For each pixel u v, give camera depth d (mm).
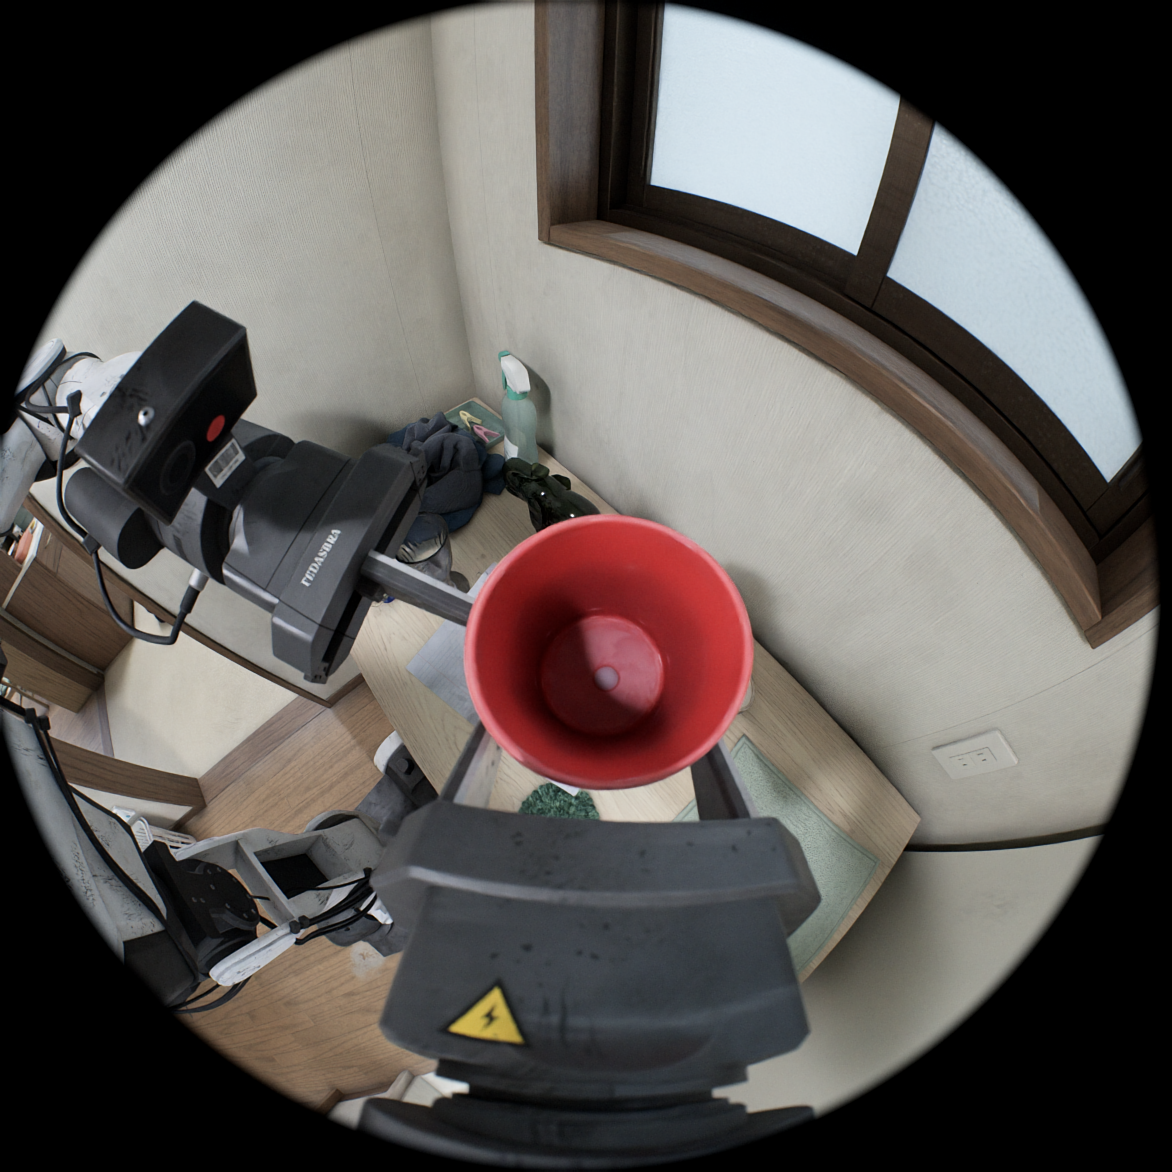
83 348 189
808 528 394
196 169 148
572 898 69
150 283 225
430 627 579
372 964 837
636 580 197
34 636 702
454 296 629
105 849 106
